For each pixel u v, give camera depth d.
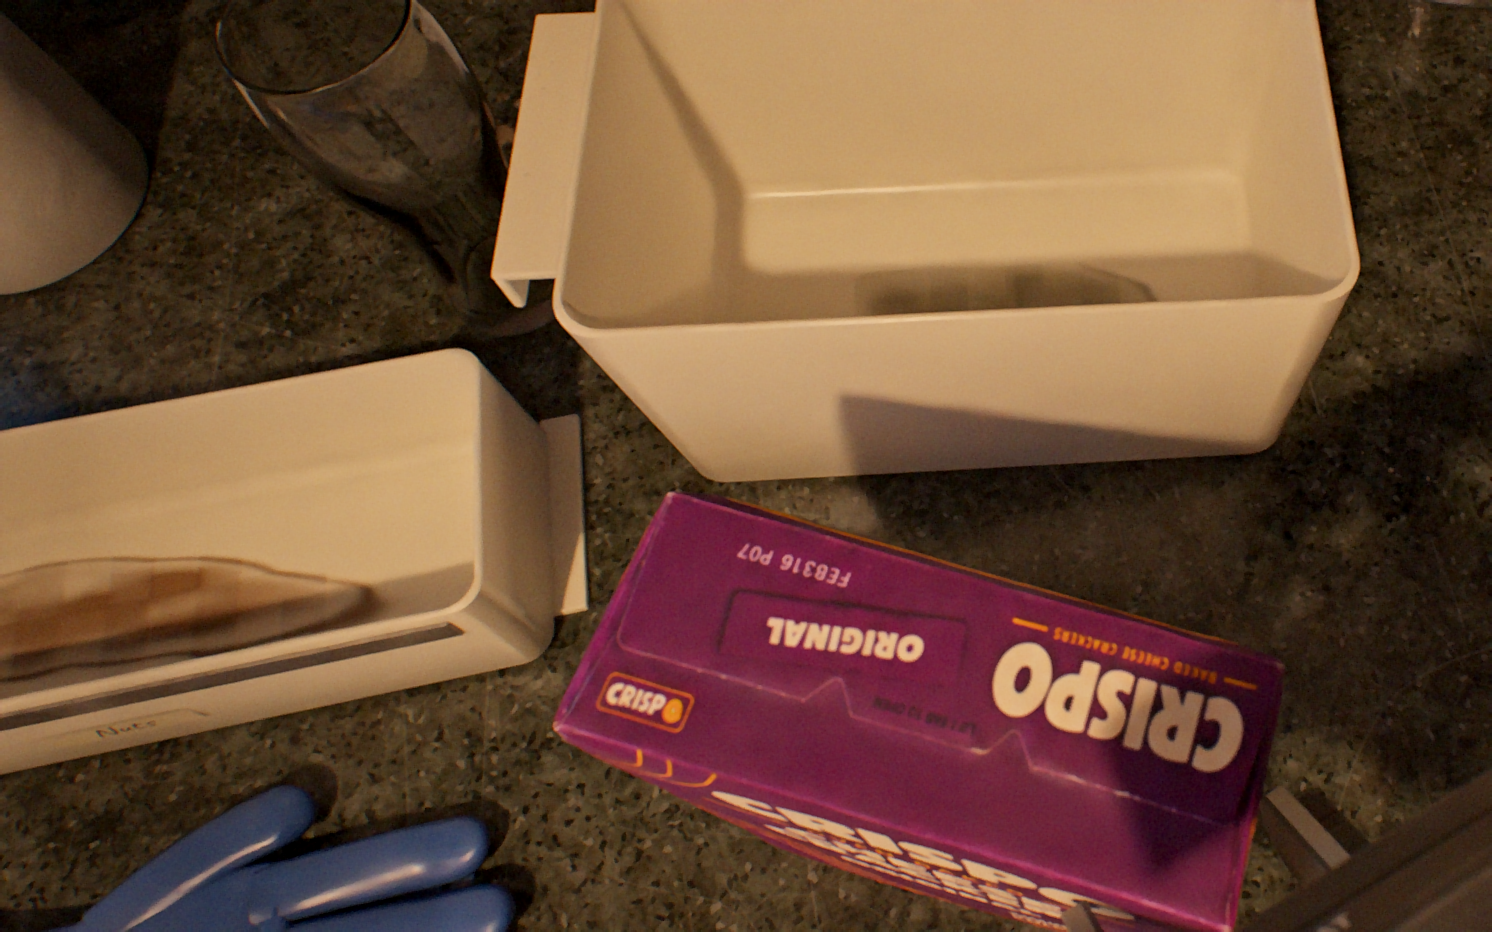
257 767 0.498
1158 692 0.308
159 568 0.530
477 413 0.484
